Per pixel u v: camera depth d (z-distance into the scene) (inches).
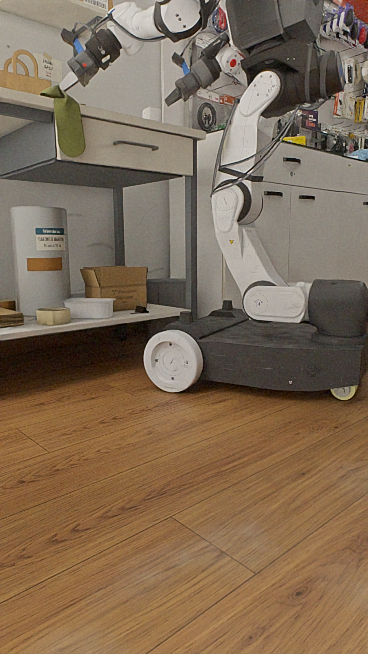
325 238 106.02
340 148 127.96
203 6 46.56
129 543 28.79
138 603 23.95
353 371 52.19
